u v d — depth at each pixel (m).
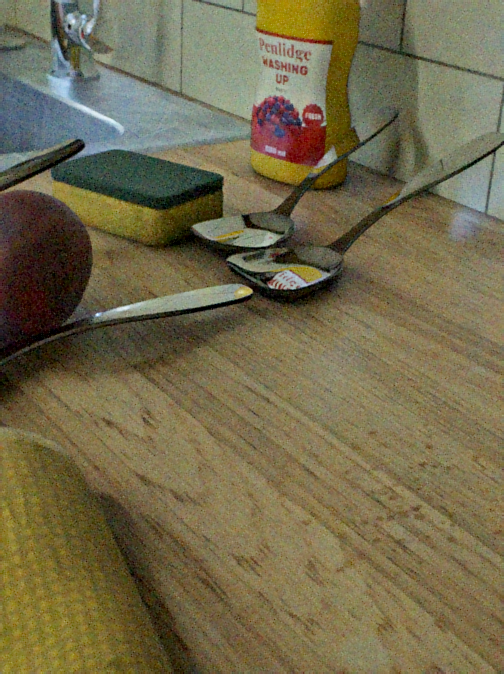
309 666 0.303
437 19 0.688
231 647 0.308
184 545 0.352
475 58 0.668
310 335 0.508
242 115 0.905
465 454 0.413
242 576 0.339
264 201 0.697
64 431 0.417
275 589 0.333
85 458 0.399
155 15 0.991
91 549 0.312
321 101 0.697
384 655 0.308
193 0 0.930
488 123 0.671
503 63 0.650
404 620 0.322
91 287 0.551
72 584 0.293
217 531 0.360
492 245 0.637
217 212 0.640
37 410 0.431
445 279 0.583
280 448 0.412
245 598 0.329
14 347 0.456
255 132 0.739
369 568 0.345
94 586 0.296
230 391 0.453
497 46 0.651
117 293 0.545
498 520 0.373
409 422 0.435
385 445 0.417
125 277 0.566
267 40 0.704
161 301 0.498
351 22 0.679
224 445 0.412
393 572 0.344
